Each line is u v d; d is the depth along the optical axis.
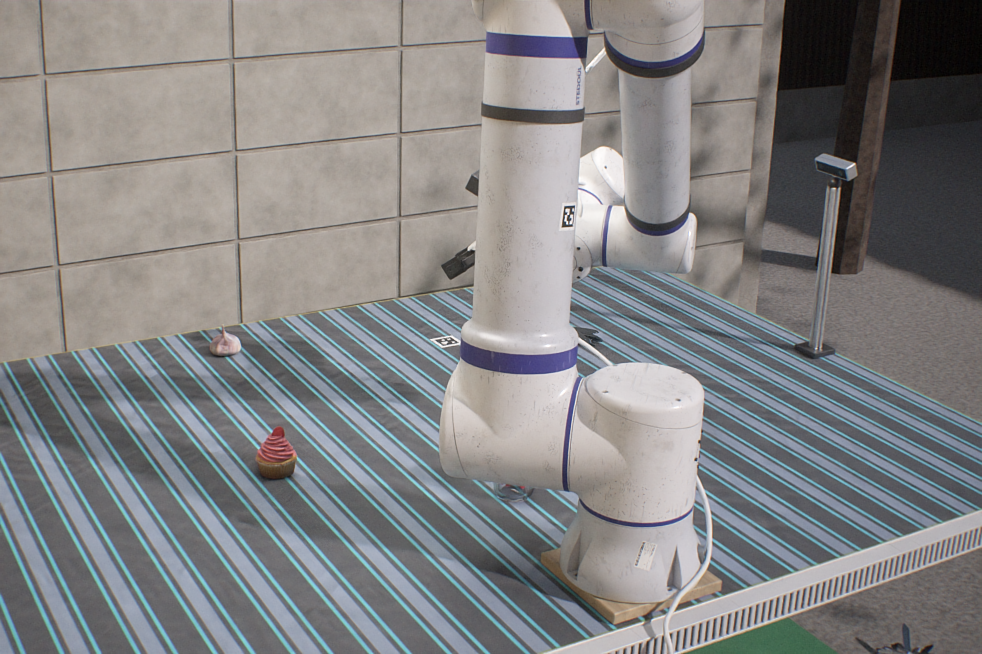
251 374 2.543
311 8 2.848
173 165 2.800
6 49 2.545
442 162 3.138
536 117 1.673
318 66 2.899
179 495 2.079
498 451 1.776
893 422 2.398
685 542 1.807
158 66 2.721
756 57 3.536
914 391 2.535
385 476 2.160
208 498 2.073
